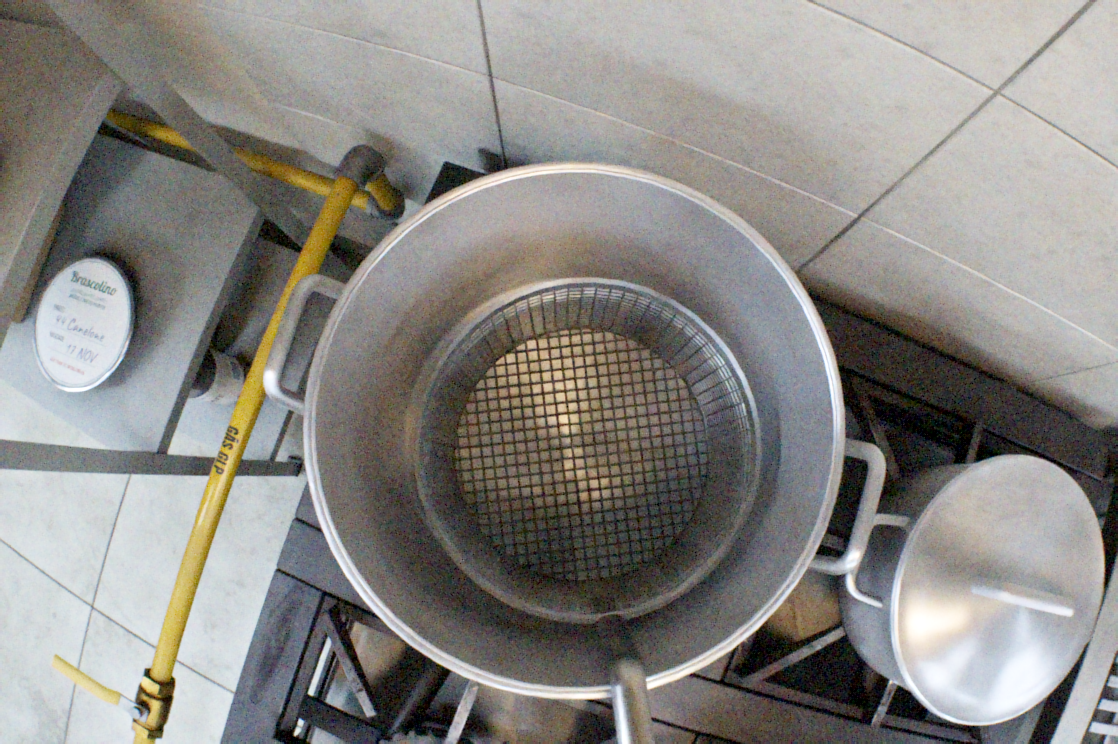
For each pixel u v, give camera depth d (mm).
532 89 519
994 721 422
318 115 721
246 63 637
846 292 656
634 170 360
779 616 723
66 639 1280
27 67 493
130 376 820
